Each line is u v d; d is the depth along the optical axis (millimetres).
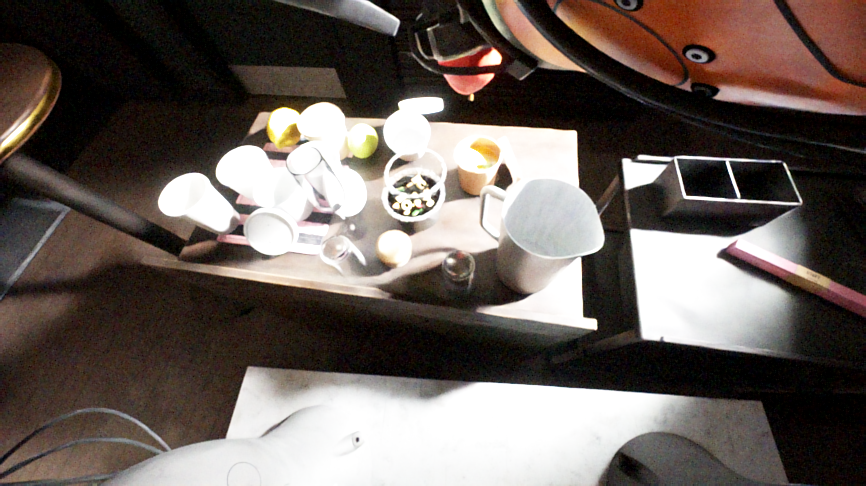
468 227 611
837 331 533
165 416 1336
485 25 126
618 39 68
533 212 500
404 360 1360
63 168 2060
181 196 591
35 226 1853
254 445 356
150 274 1651
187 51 1860
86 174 2018
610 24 65
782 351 526
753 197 650
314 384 673
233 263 617
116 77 2052
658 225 646
